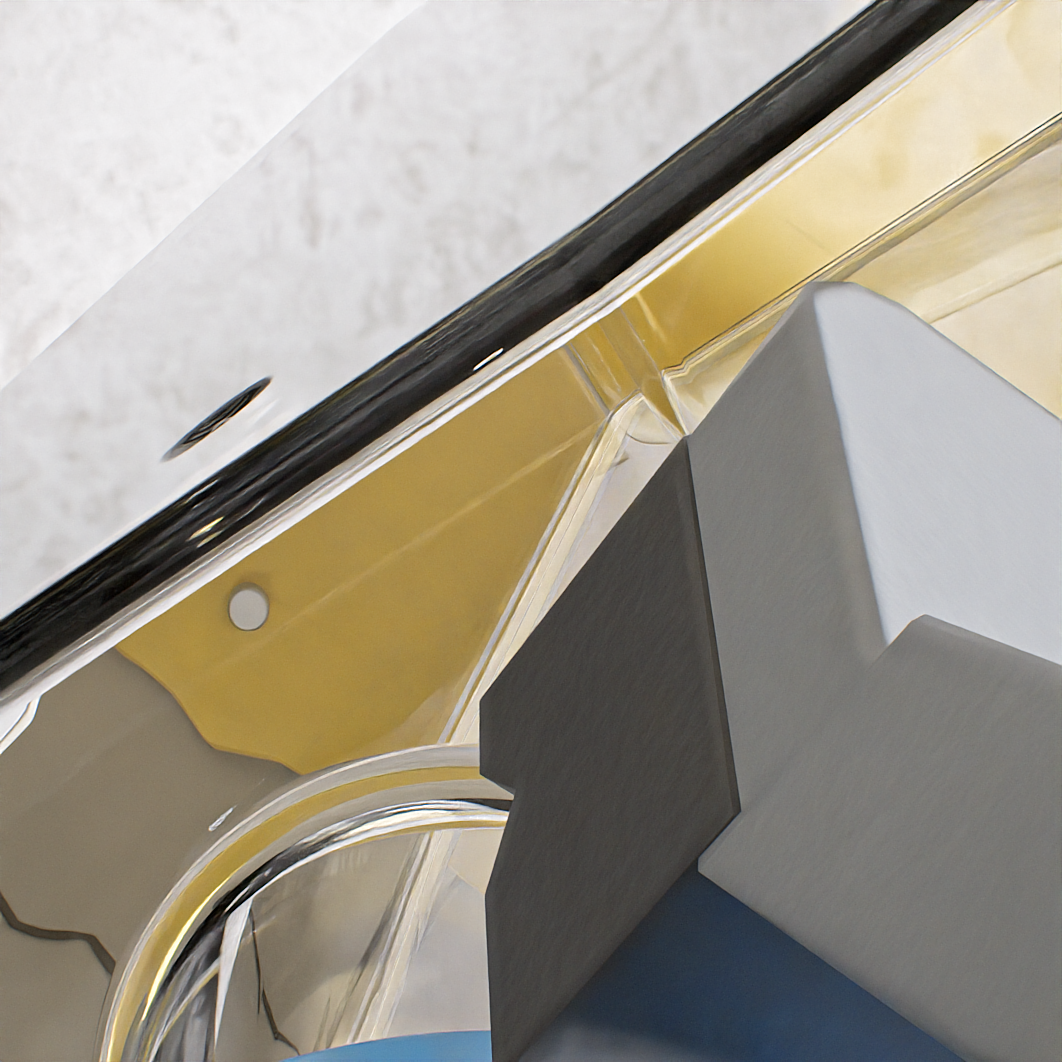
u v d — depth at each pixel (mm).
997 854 53
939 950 53
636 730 70
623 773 70
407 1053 77
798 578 66
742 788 64
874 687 61
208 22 364
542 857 71
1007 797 54
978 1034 50
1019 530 72
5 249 369
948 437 73
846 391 71
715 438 74
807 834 60
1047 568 71
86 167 367
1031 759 54
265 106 367
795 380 71
